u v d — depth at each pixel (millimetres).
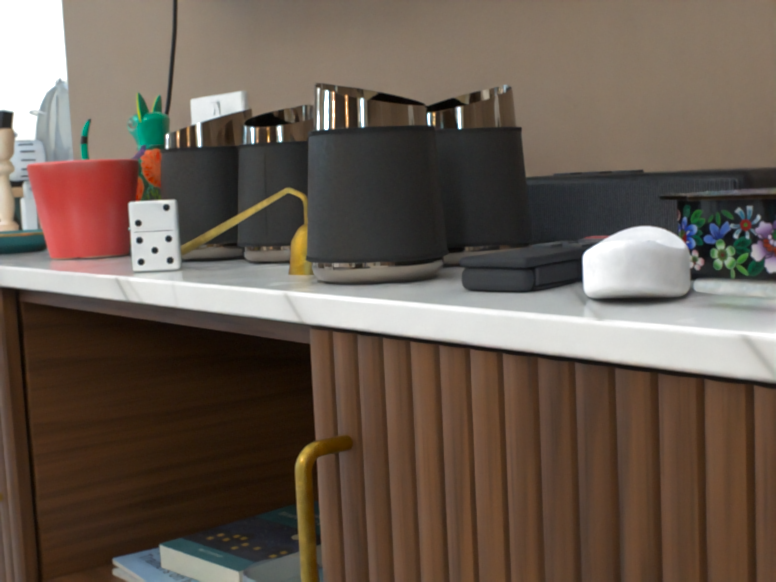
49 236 1159
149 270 945
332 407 718
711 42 1017
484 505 615
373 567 699
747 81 994
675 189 860
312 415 1379
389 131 738
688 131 1046
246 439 1325
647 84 1076
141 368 1239
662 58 1060
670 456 515
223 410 1304
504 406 601
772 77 975
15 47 7486
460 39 1264
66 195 1136
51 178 1135
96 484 1215
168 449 1264
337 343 703
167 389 1260
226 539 1177
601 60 1115
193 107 1708
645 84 1078
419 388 647
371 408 684
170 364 1260
